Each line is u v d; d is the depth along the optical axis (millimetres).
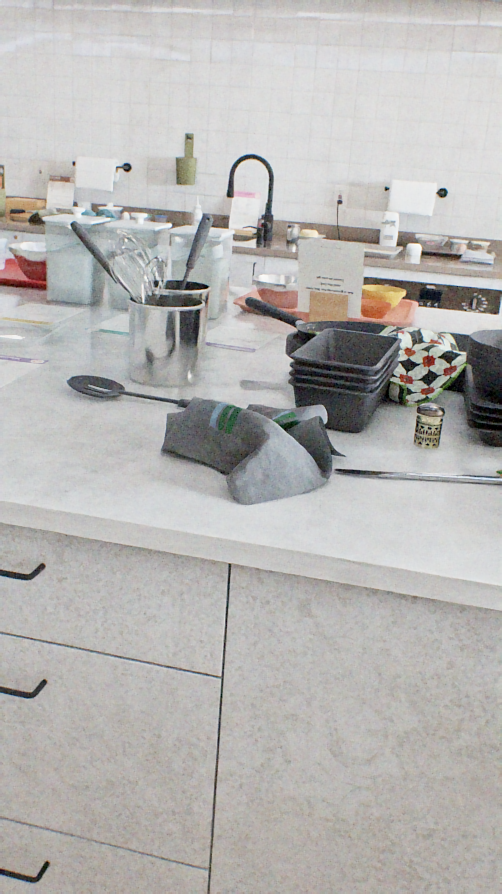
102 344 1710
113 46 4410
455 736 946
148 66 4399
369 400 1250
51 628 1034
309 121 4295
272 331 1946
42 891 1178
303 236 4273
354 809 1010
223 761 1034
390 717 959
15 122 4659
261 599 951
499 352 1239
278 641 963
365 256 3850
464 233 4284
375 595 916
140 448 1153
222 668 998
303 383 1262
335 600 930
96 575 994
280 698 986
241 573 947
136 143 4537
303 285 1960
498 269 3730
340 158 4314
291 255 3850
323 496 1038
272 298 2150
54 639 1038
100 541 978
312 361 1243
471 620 899
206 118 4411
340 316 1970
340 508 1006
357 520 977
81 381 1394
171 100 4425
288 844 1049
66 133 4610
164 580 974
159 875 1116
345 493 1052
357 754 985
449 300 3762
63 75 4518
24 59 4541
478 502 1054
